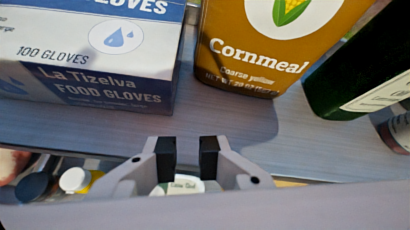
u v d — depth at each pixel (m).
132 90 0.127
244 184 0.060
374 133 0.205
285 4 0.103
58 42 0.114
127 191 0.055
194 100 0.180
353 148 0.189
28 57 0.104
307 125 0.192
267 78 0.161
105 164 0.508
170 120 0.165
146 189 0.074
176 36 0.137
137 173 0.067
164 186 0.457
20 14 0.119
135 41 0.127
